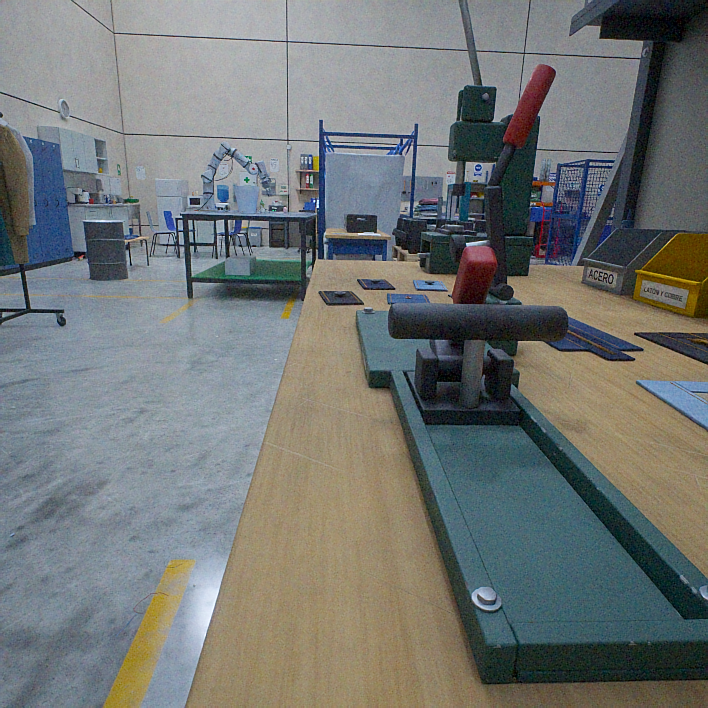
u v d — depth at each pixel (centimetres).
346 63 1104.8
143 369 310.7
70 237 807.3
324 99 1123.3
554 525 20.1
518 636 13.6
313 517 20.8
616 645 13.5
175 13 1062.2
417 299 68.8
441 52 1107.6
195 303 514.0
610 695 13.5
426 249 106.9
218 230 1158.6
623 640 13.6
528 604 16.0
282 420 29.9
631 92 1149.8
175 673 112.1
